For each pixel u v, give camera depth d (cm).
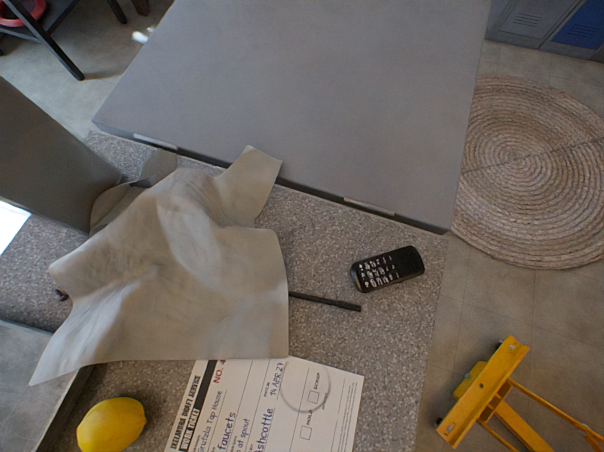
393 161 48.0
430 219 44.6
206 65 54.7
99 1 197.0
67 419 35.8
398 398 36.6
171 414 35.9
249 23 58.5
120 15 185.2
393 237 43.6
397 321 39.7
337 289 41.1
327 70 54.5
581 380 123.0
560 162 156.8
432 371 123.5
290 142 49.1
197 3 60.3
